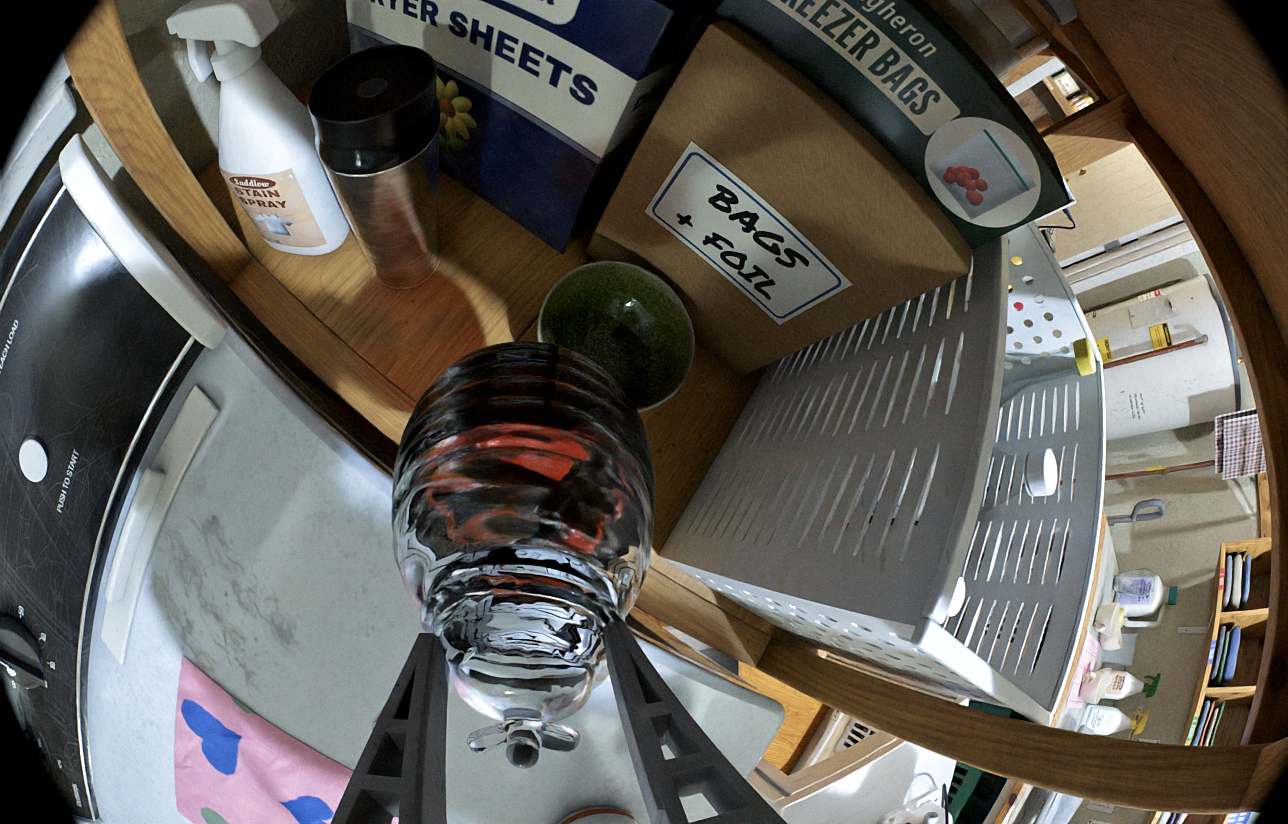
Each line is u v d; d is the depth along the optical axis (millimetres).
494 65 213
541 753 235
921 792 436
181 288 144
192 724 125
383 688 205
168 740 105
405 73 155
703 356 428
